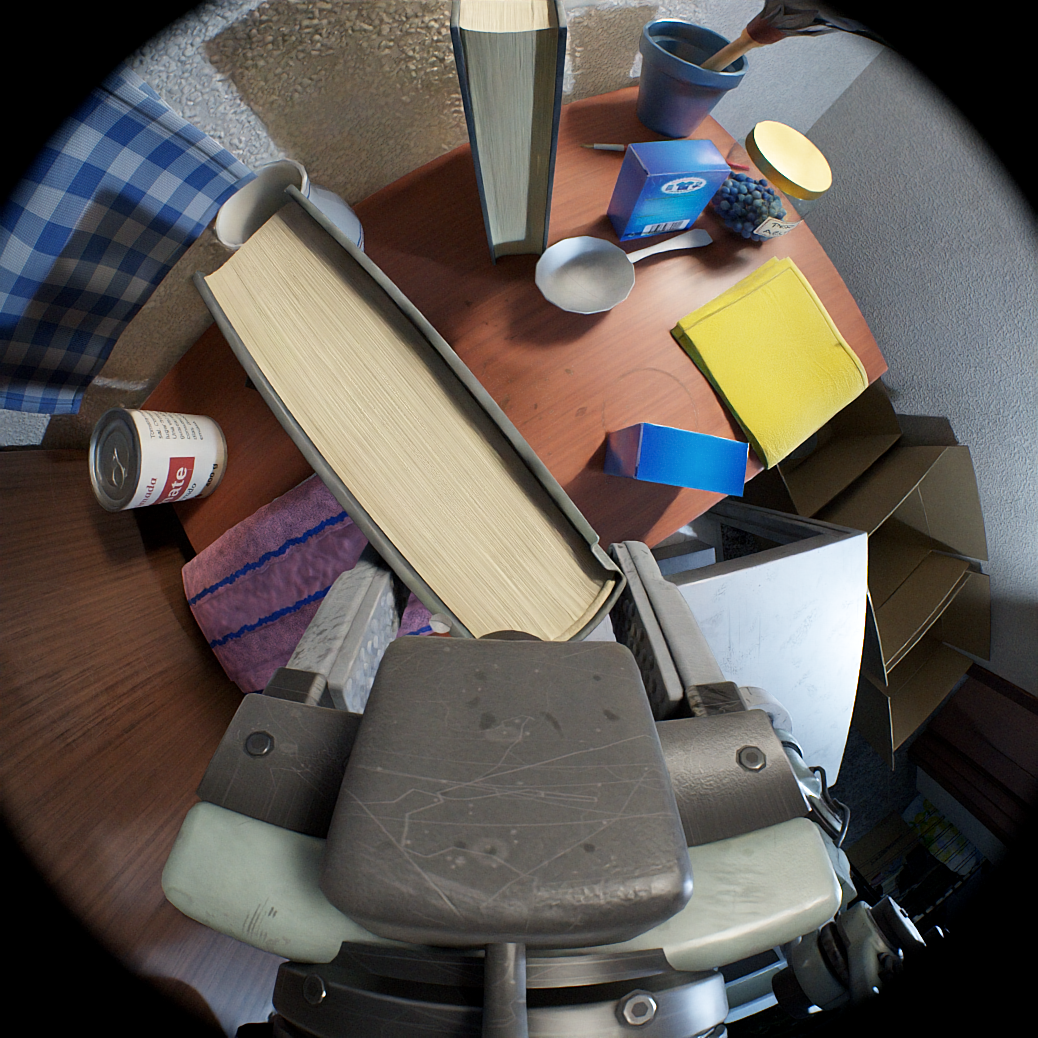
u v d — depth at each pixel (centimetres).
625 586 9.8
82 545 23.7
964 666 67.5
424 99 21.6
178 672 28.6
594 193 28.3
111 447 21.0
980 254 29.1
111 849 11.9
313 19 9.6
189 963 9.7
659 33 17.1
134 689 22.9
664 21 15.5
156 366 30.4
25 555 16.9
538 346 30.2
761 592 43.7
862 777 119.5
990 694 93.6
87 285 11.8
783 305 28.0
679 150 19.0
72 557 22.1
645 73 20.3
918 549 82.1
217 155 12.1
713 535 92.8
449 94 22.1
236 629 30.4
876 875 99.3
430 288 29.7
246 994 10.7
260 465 31.6
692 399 30.4
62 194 6.2
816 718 45.9
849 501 76.8
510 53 9.0
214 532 32.5
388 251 29.3
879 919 8.5
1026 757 53.2
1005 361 35.5
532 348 30.2
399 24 12.9
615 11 16.0
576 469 31.2
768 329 28.5
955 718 103.6
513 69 10.0
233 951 13.5
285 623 30.1
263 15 7.4
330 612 8.0
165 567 33.5
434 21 13.7
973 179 20.4
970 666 69.9
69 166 5.4
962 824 70.5
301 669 6.5
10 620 13.5
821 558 43.1
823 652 44.6
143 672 24.8
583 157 27.8
